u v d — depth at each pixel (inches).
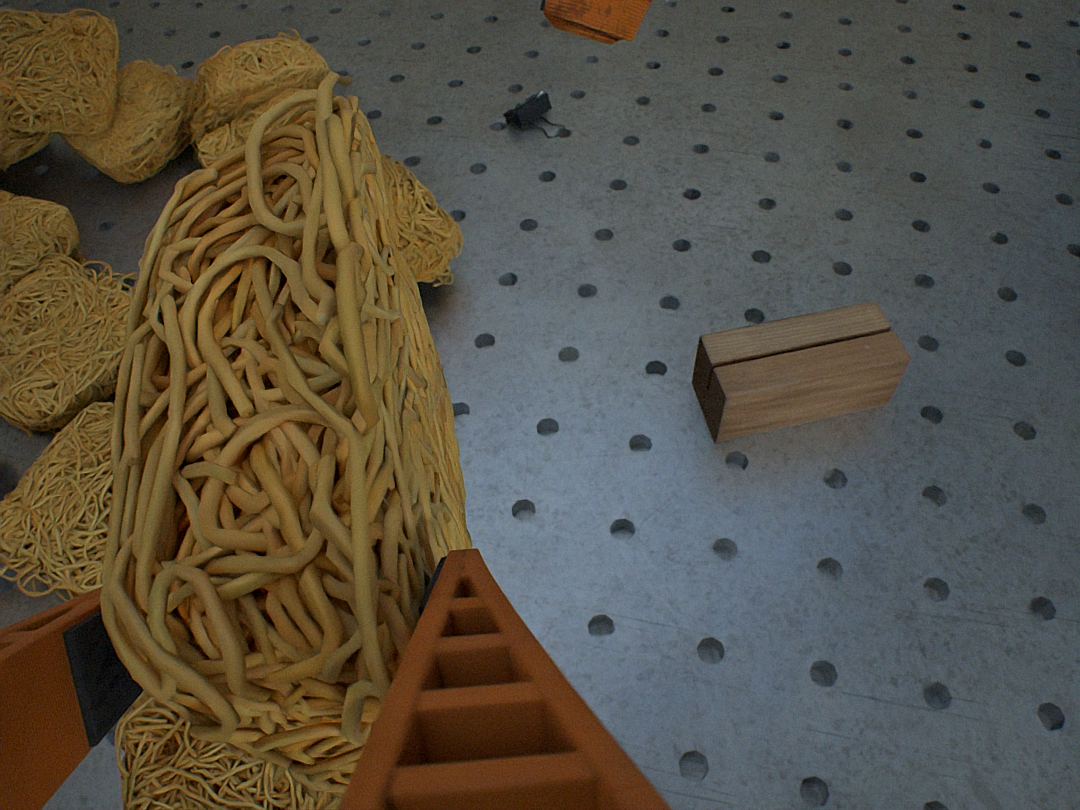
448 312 18.67
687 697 13.23
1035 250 18.82
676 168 21.28
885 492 15.25
